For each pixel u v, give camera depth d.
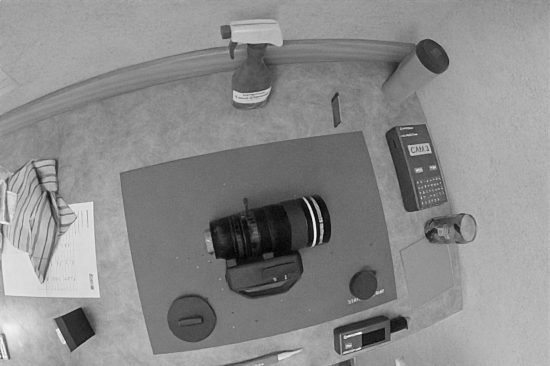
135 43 0.403
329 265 0.487
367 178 0.503
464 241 0.384
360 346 0.439
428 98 0.511
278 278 0.401
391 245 0.493
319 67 0.531
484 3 0.255
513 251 0.340
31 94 0.439
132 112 0.520
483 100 0.351
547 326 0.247
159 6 0.331
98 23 0.329
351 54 0.503
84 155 0.512
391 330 0.465
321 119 0.518
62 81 0.440
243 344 0.476
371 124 0.518
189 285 0.485
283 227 0.404
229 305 0.481
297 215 0.407
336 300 0.481
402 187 0.487
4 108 0.442
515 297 0.332
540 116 0.235
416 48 0.369
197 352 0.474
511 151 0.316
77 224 0.497
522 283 0.316
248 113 0.519
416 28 0.417
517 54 0.239
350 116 0.519
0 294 0.482
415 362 0.700
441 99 0.469
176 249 0.491
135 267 0.488
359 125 0.517
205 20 0.385
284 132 0.515
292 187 0.502
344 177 0.504
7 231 0.483
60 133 0.517
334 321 0.479
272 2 0.359
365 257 0.488
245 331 0.476
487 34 0.281
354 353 0.472
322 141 0.511
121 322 0.480
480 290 0.436
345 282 0.484
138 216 0.497
